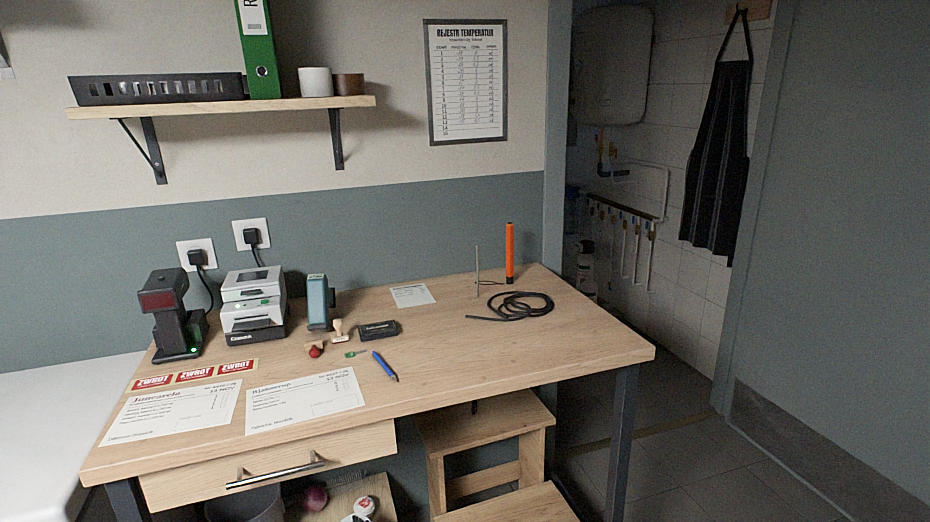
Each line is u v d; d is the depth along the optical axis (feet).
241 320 3.696
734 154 6.982
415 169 4.589
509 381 3.269
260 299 3.851
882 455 5.132
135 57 3.654
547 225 5.182
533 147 4.887
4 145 3.581
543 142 4.903
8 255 3.809
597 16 7.882
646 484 6.180
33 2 3.376
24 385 3.651
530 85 4.671
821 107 5.234
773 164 5.863
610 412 7.526
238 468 2.957
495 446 6.016
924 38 4.307
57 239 3.876
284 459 3.042
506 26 4.402
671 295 8.891
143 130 3.807
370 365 3.462
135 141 3.461
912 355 4.737
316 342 3.662
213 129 3.966
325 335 3.898
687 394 7.893
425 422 4.893
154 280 3.503
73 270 3.981
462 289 4.680
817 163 5.357
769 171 6.089
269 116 4.062
